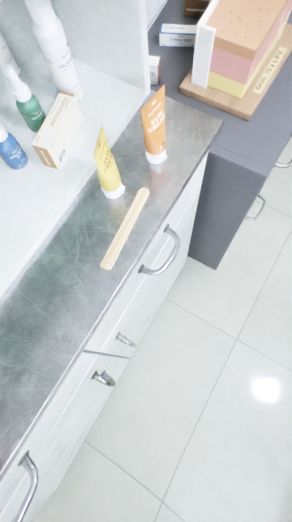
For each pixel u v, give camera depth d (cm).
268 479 111.3
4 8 58.8
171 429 116.8
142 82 54.0
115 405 120.2
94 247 48.3
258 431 115.4
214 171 75.4
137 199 50.3
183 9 83.6
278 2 64.6
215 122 54.4
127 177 51.9
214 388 120.4
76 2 48.7
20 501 64.3
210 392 120.0
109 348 69.9
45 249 48.5
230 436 115.3
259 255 136.1
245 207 81.6
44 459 65.3
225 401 118.8
